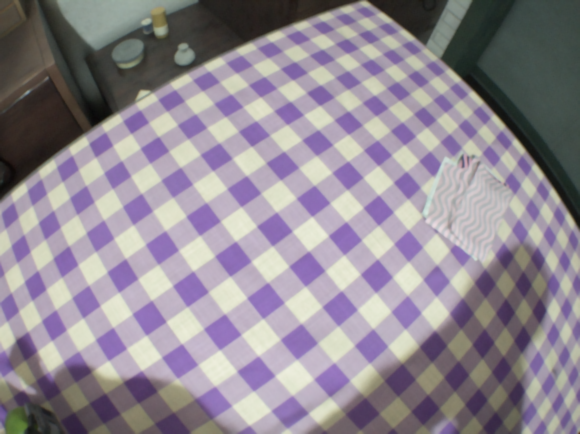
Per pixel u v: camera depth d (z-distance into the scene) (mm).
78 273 369
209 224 405
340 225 415
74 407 305
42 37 423
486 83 1570
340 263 398
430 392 341
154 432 307
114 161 427
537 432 305
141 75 828
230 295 376
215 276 383
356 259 401
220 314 367
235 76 492
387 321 374
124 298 364
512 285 398
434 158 463
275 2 669
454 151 472
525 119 1455
